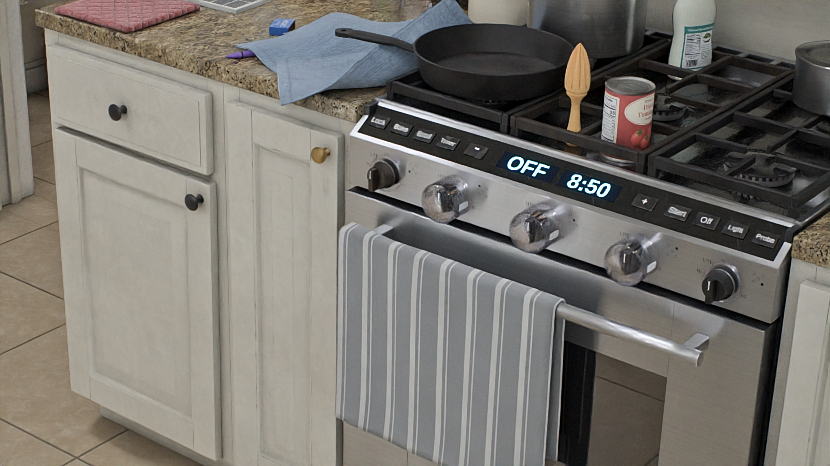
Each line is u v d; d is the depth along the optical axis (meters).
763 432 2.386
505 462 2.562
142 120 2.964
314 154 2.686
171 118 2.914
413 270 2.550
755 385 2.310
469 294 2.497
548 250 2.493
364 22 2.924
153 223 3.043
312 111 2.724
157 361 3.172
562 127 2.603
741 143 2.560
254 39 2.945
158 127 2.943
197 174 2.952
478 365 2.532
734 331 2.302
